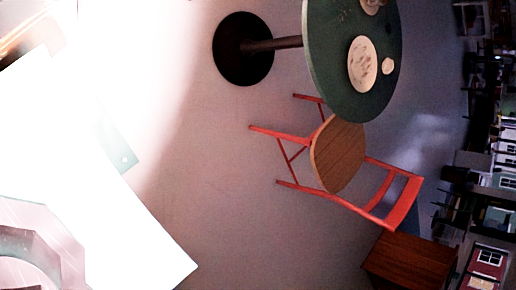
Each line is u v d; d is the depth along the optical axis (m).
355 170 1.437
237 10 1.333
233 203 1.445
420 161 3.543
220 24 1.258
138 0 0.977
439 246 2.448
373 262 2.645
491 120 4.951
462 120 5.529
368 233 2.666
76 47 0.825
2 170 0.204
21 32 0.301
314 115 1.838
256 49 1.284
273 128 1.596
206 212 1.327
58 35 0.518
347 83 0.811
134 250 0.342
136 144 1.051
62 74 0.790
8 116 0.210
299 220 1.852
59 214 0.262
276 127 1.611
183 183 1.226
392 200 2.991
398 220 1.137
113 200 0.320
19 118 0.221
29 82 0.228
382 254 2.680
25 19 0.277
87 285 0.279
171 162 1.175
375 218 1.158
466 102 5.723
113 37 0.929
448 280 2.361
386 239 2.813
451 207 4.086
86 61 0.863
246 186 1.498
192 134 1.241
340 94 0.792
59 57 0.780
